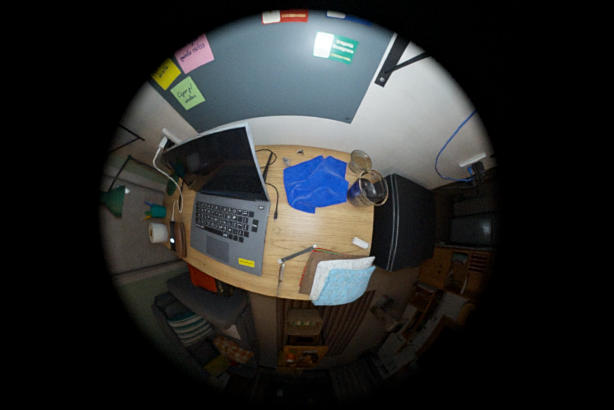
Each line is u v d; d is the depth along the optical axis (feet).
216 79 0.206
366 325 2.895
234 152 0.495
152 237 0.639
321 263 0.851
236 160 0.552
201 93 0.254
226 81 0.253
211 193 0.974
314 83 0.357
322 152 1.108
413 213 0.916
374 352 2.300
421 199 0.940
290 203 0.996
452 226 3.198
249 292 3.160
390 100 0.317
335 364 2.270
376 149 0.916
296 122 0.781
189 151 0.431
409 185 0.955
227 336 1.530
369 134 0.744
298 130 0.888
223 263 0.924
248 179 0.717
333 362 2.343
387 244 1.018
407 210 0.918
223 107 0.469
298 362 1.459
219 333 1.523
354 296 0.816
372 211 1.044
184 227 0.985
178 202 1.032
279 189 1.057
